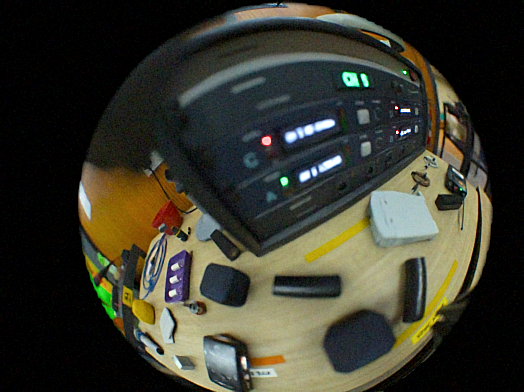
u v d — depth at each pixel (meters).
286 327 0.102
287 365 0.064
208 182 0.101
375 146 0.141
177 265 0.198
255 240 0.155
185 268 0.187
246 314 0.123
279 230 0.173
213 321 0.120
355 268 0.125
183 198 0.389
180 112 0.054
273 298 0.132
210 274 0.133
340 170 0.146
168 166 0.068
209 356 0.060
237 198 0.118
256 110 0.079
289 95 0.078
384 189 0.180
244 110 0.076
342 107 0.095
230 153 0.094
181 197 0.383
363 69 0.065
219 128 0.078
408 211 0.117
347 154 0.134
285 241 0.174
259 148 0.100
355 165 0.151
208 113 0.067
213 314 0.128
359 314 0.077
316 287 0.108
